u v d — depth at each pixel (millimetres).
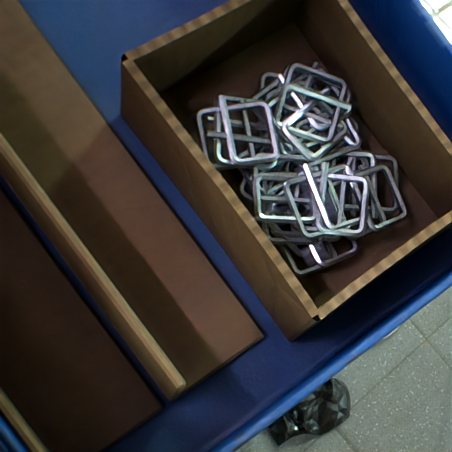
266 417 299
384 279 385
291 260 358
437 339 1263
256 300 364
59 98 350
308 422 1154
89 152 349
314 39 385
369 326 377
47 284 334
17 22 351
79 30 363
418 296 354
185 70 356
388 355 1233
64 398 327
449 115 383
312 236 350
